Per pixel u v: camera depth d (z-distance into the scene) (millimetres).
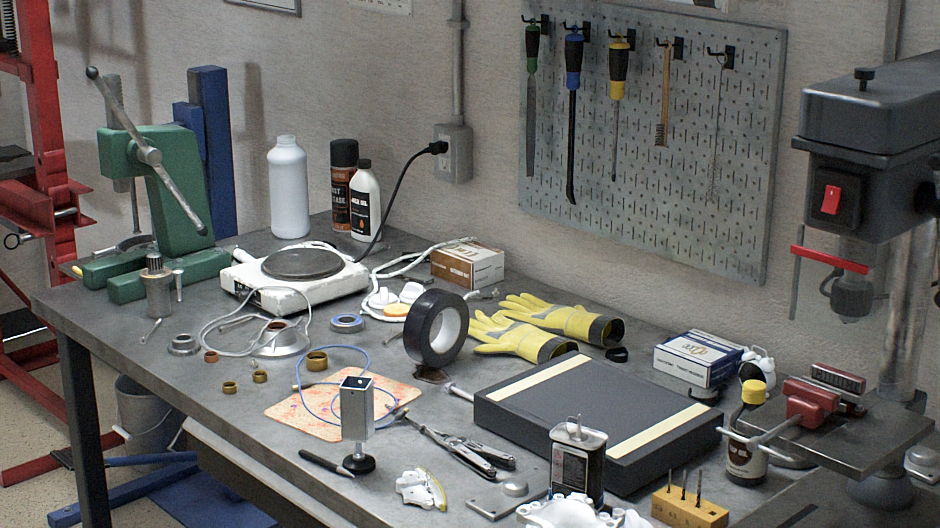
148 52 3419
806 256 1383
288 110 2971
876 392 1580
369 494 1709
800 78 1896
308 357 2092
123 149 2314
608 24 2134
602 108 2193
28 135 4197
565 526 1409
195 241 2480
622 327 2175
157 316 2288
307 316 2291
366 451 1821
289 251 2439
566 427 1652
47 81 3199
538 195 2371
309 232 2727
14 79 4133
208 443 1972
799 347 2024
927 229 1470
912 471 1726
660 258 2204
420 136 2623
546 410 1820
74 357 2428
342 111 2809
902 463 1597
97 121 3767
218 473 2026
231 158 3021
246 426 1896
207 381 2043
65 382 2464
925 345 1846
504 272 2489
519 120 2359
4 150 3642
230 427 1910
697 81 2022
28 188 3360
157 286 2267
